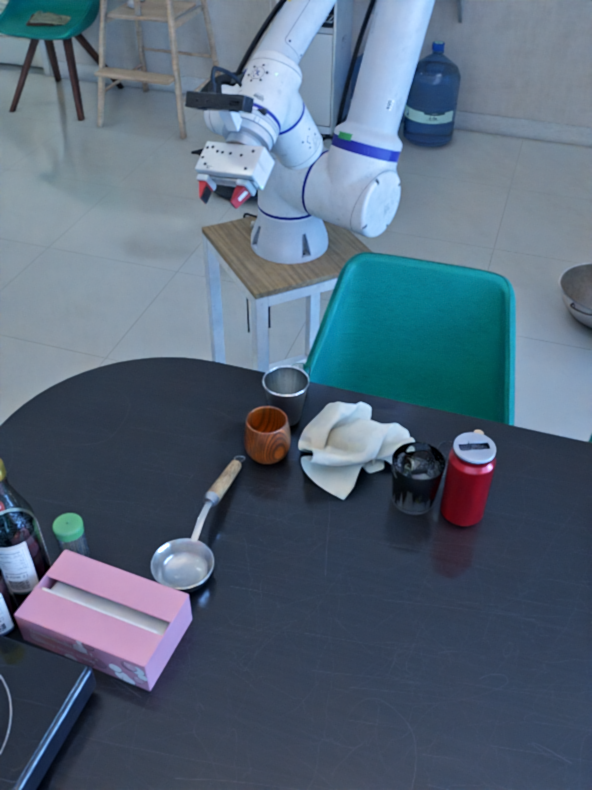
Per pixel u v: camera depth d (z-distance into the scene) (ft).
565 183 12.567
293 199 6.116
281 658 3.518
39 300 9.991
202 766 3.154
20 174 12.707
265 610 3.706
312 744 3.225
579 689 3.412
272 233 6.433
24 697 3.156
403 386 5.868
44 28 13.730
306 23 5.287
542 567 3.901
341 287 5.505
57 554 3.945
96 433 4.607
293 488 4.290
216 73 14.644
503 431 4.639
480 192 12.310
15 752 2.988
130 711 3.327
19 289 10.179
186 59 15.014
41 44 15.739
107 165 12.971
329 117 13.597
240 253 6.633
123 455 4.473
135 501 4.213
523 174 12.803
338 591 3.789
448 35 13.270
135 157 13.208
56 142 13.657
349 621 3.664
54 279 10.362
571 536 4.049
